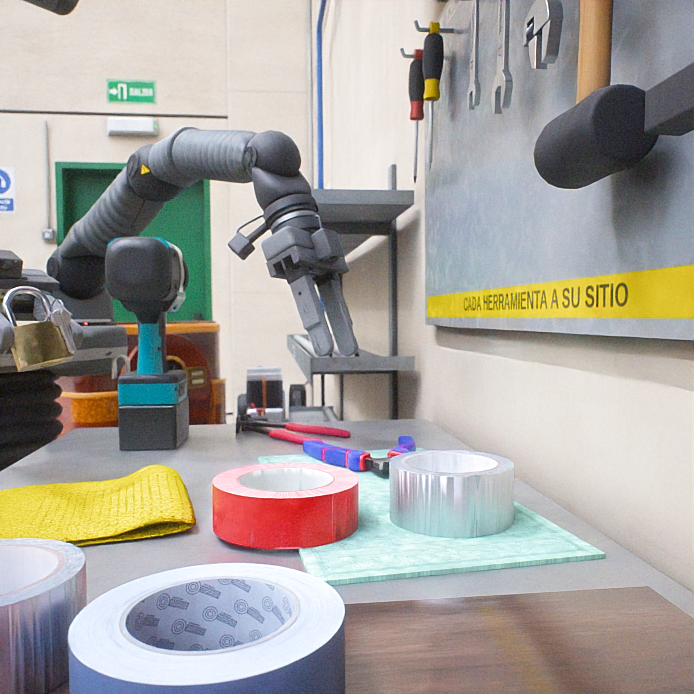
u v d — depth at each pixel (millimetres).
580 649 351
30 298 725
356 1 2018
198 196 4657
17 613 301
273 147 831
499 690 313
